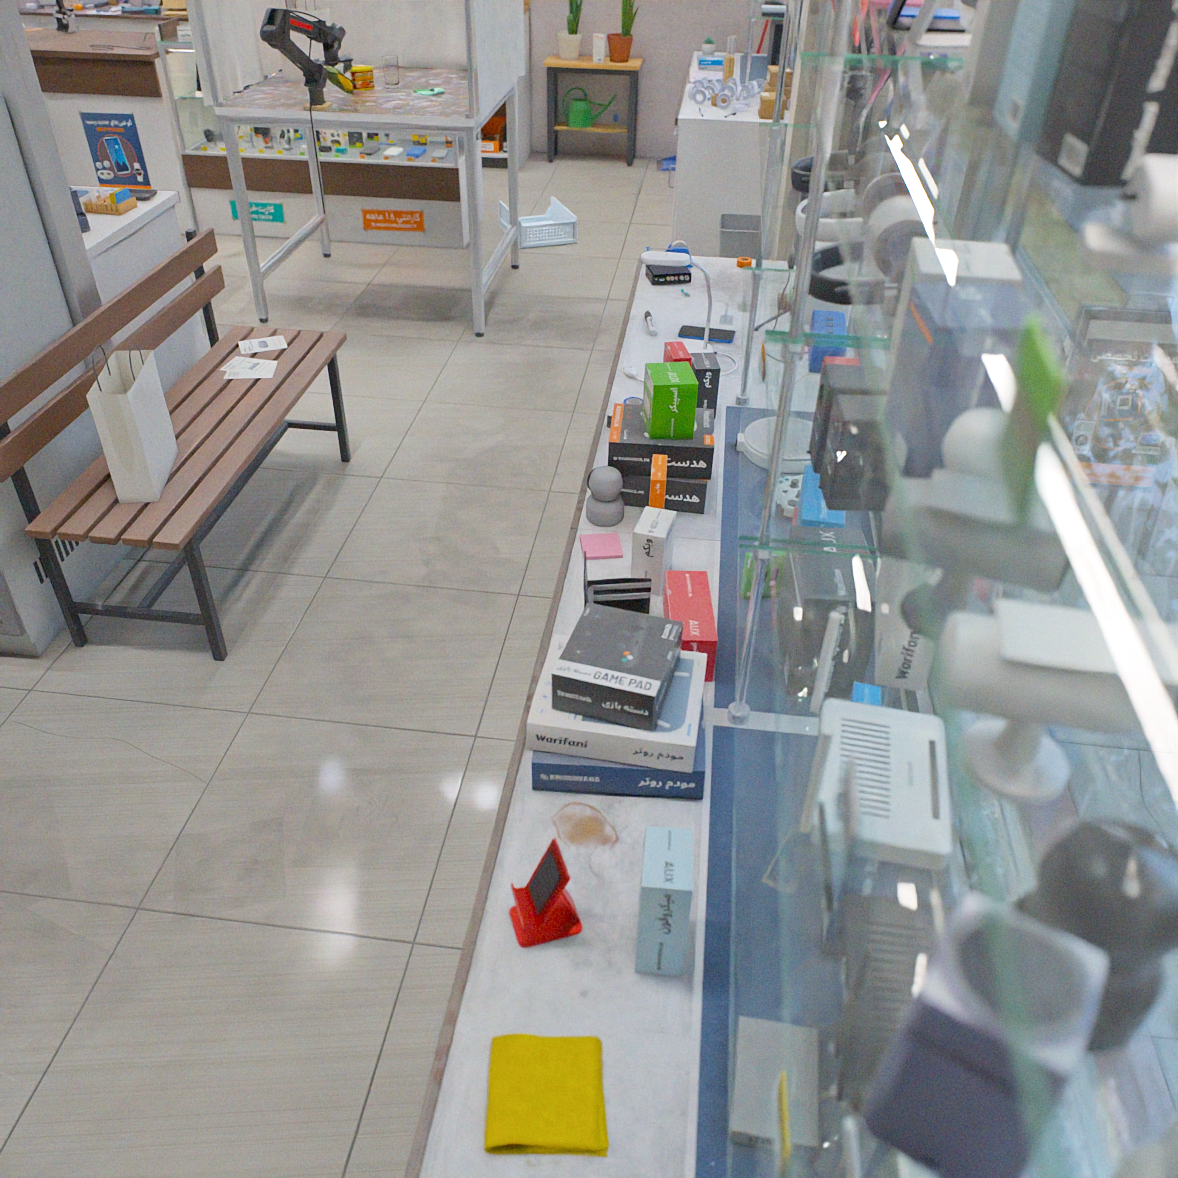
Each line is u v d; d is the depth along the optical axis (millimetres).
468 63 3868
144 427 2514
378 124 4054
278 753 2509
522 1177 1056
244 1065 1881
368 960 2059
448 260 5340
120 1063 1881
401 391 4108
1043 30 711
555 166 6831
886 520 726
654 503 1926
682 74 6689
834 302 1282
